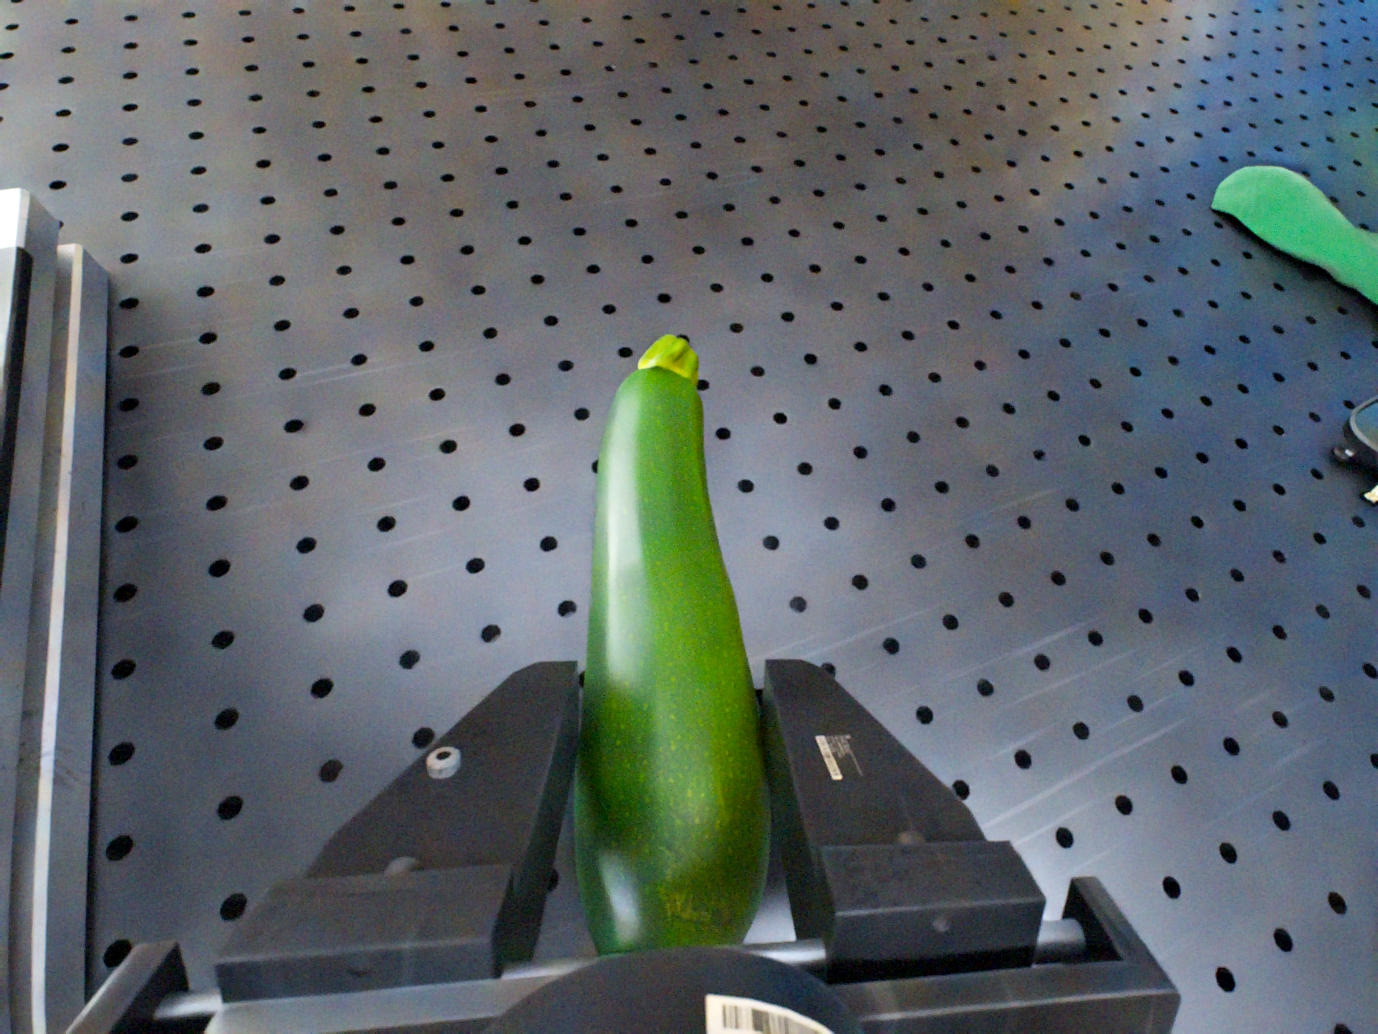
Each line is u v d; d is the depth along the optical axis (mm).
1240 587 270
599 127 355
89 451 224
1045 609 253
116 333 255
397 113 338
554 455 256
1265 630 262
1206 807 225
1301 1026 198
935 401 295
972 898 104
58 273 246
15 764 164
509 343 278
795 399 285
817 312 311
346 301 277
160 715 196
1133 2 518
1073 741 230
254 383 253
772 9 438
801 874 126
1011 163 393
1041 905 105
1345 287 377
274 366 258
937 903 103
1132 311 342
